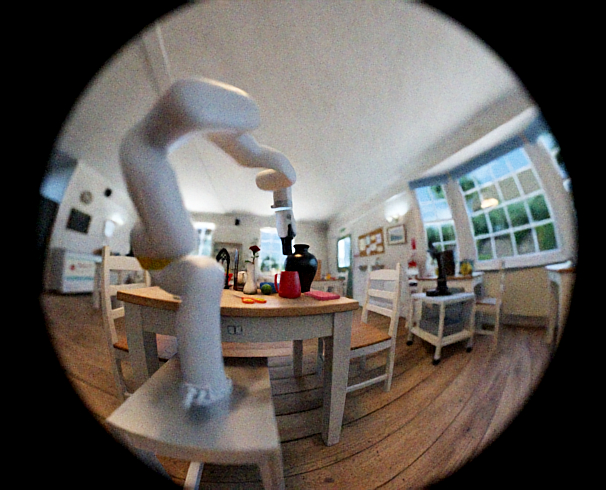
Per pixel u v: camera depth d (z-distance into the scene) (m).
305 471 0.201
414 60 0.587
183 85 0.084
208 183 2.780
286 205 0.521
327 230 5.720
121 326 0.884
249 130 0.219
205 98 0.113
